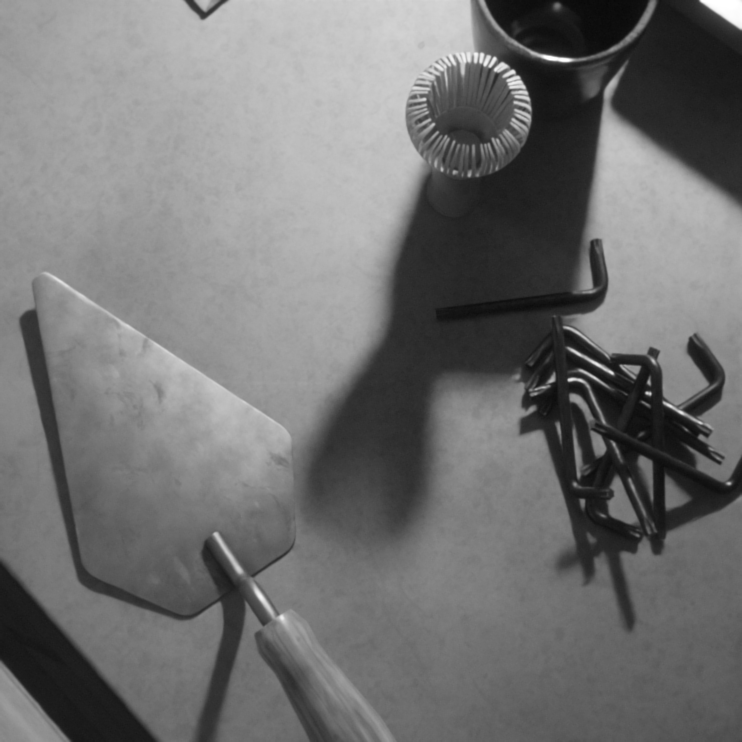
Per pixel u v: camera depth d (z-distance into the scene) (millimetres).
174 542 817
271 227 860
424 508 827
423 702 805
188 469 824
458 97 799
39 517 822
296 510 826
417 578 819
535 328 851
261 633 757
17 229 856
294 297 851
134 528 817
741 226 866
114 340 834
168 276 852
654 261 861
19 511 822
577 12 880
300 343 846
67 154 866
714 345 851
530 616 816
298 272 854
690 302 856
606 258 860
